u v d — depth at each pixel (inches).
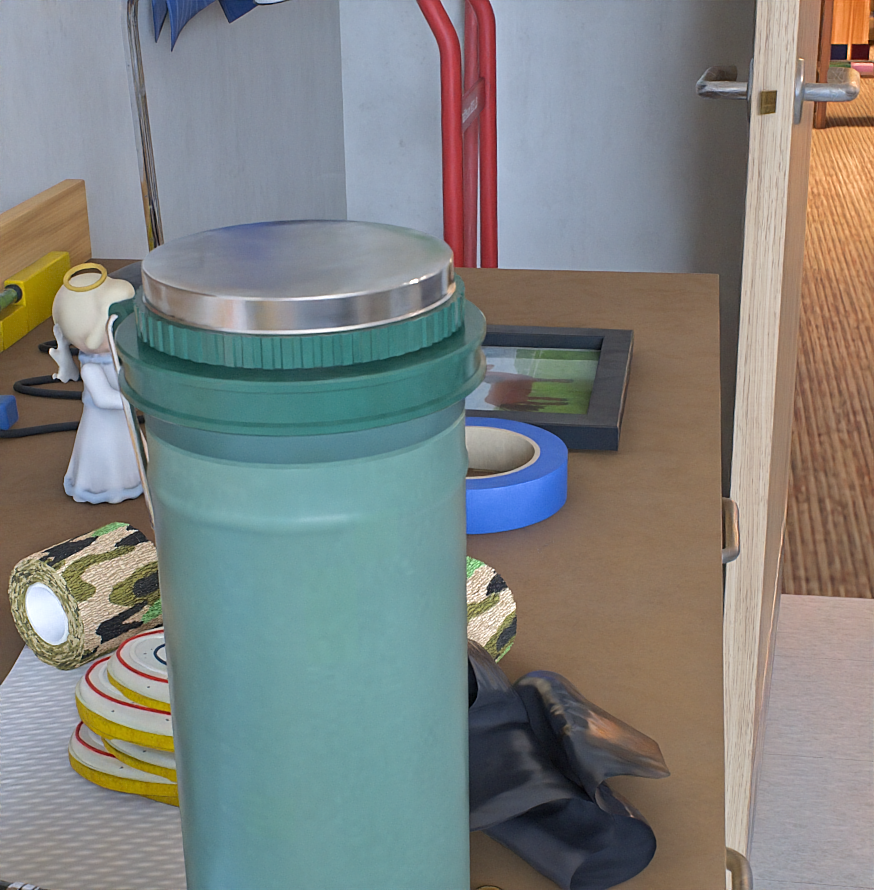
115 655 24.51
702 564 31.47
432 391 14.59
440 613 15.76
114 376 34.61
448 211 74.69
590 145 98.47
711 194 98.40
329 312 14.05
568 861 21.49
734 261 99.67
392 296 14.28
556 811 22.97
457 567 15.96
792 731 93.51
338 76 98.34
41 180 54.56
